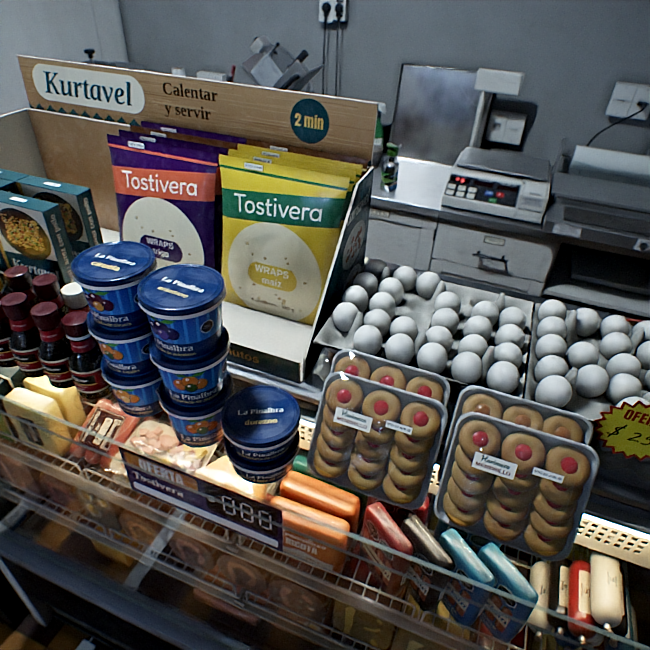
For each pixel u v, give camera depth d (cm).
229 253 91.9
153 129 95.4
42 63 102.0
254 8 236.9
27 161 112.2
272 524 70.4
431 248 210.9
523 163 205.8
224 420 66.0
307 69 236.7
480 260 205.6
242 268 91.9
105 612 127.0
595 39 195.3
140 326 68.7
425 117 231.4
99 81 99.1
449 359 74.6
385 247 219.7
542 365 70.1
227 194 87.3
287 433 64.5
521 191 187.1
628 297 200.6
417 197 206.9
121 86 97.9
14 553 124.4
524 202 186.3
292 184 82.3
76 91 102.4
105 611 126.5
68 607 138.8
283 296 91.5
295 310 92.5
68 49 239.3
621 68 197.2
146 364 72.4
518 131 220.0
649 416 61.1
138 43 269.1
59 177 116.4
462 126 227.3
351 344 77.1
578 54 200.0
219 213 93.5
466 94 221.6
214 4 242.8
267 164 83.1
